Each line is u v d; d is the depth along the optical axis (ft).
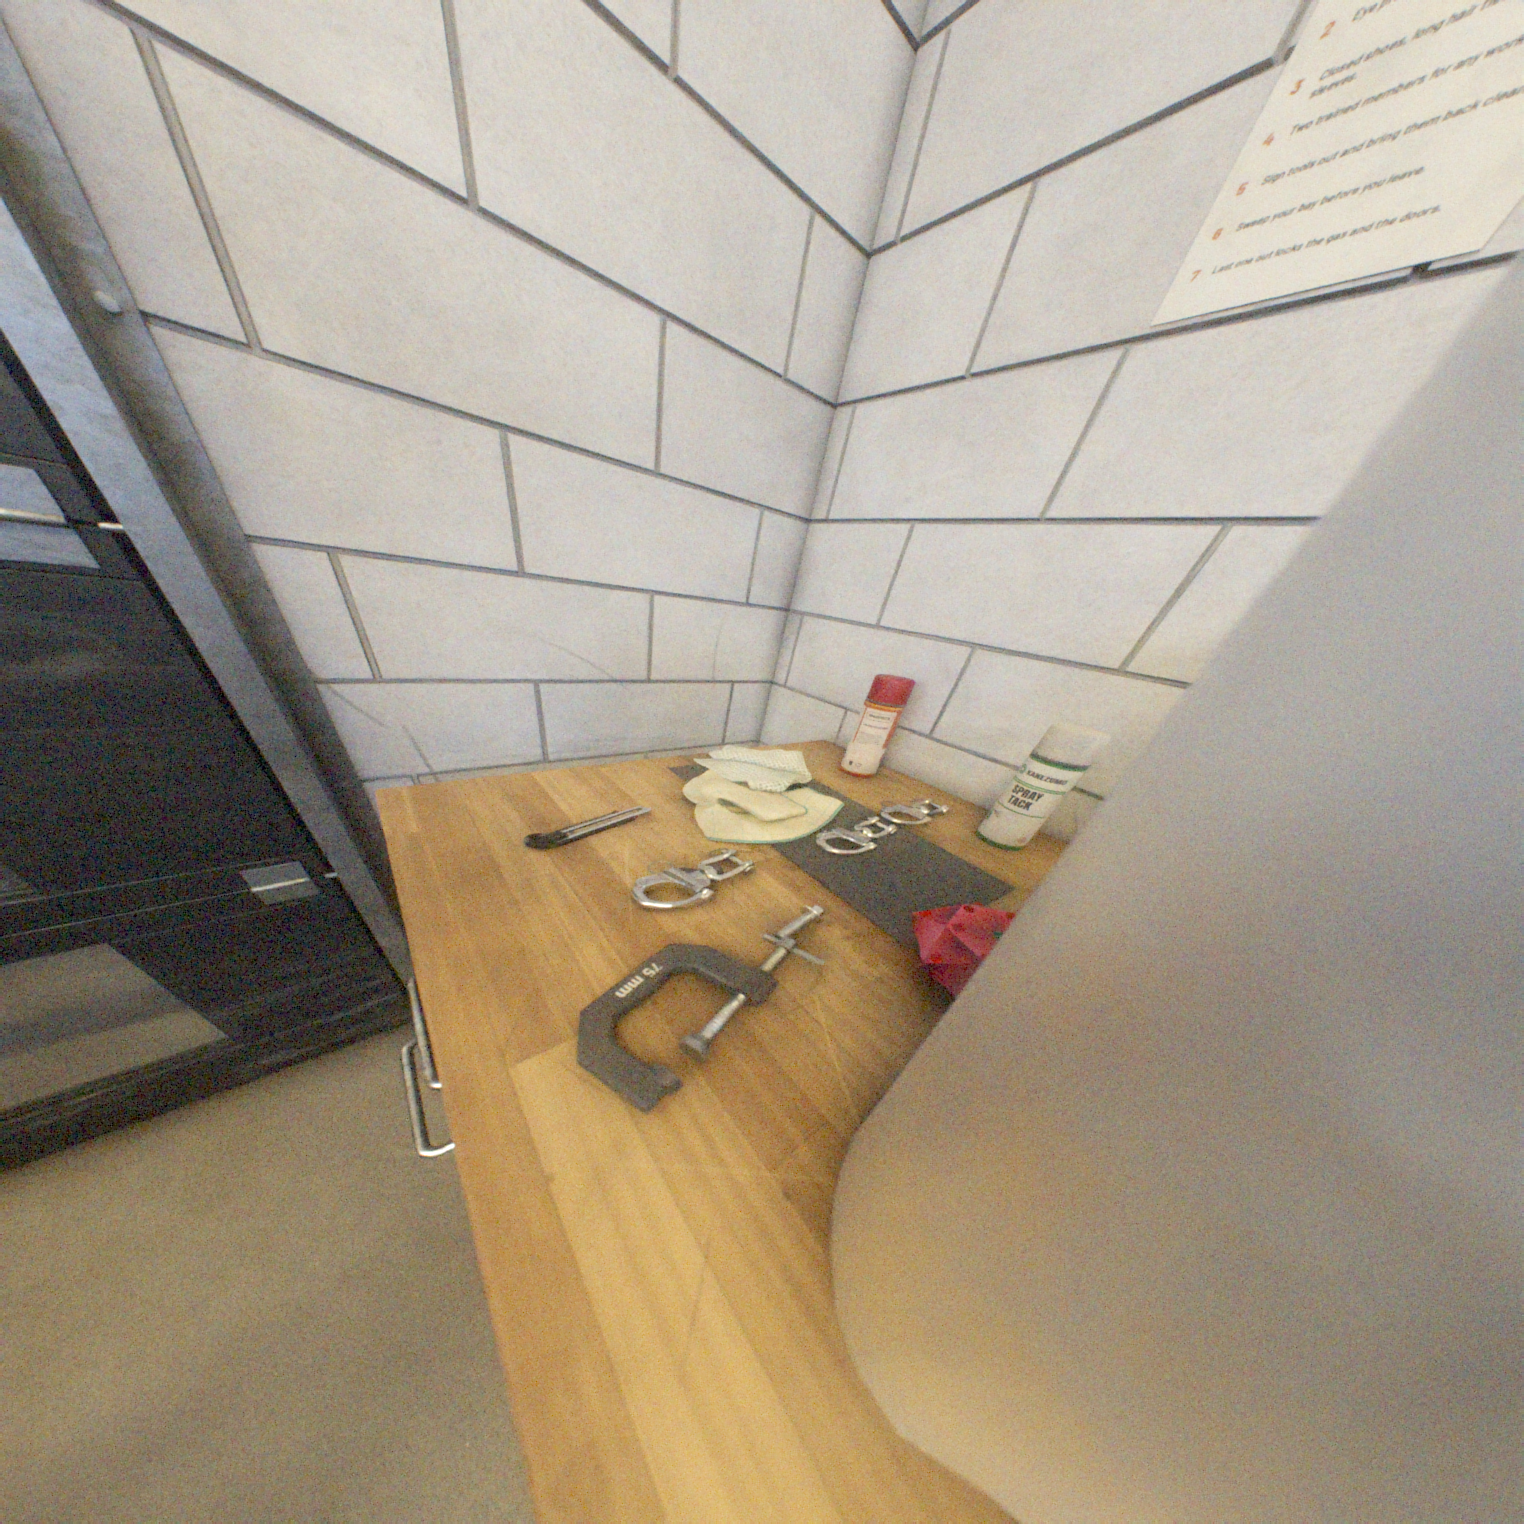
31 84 0.990
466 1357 1.980
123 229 1.141
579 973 1.060
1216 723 0.234
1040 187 1.605
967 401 1.958
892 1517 0.481
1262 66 1.228
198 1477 1.650
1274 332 1.325
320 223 1.285
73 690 1.454
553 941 1.138
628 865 1.477
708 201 1.693
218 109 1.118
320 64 1.153
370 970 2.797
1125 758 1.893
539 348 1.679
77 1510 1.566
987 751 2.330
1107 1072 0.233
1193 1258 0.195
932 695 2.473
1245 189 1.291
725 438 2.225
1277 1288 0.168
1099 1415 0.242
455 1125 0.748
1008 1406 0.306
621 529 2.211
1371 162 1.143
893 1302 0.445
